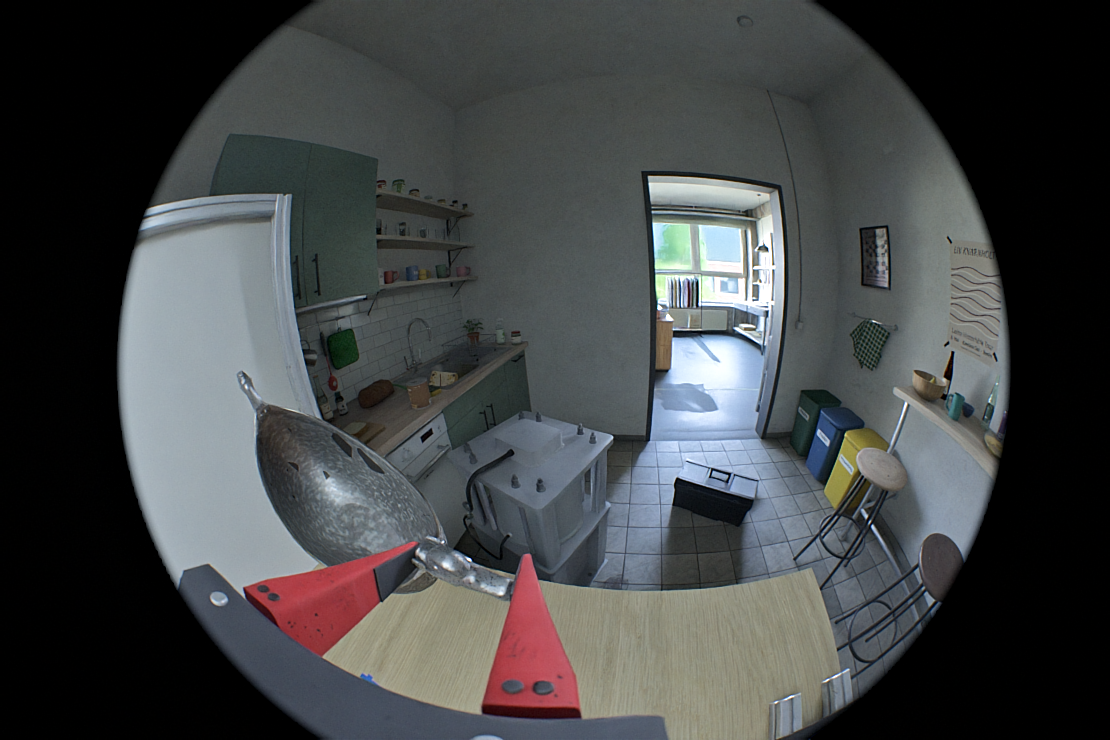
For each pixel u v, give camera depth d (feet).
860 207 3.047
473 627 1.080
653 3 1.511
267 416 0.582
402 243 4.593
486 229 6.786
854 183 2.907
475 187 6.431
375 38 1.484
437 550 0.318
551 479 2.519
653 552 4.091
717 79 3.701
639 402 7.384
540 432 3.017
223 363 0.752
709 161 4.896
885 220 2.337
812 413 5.178
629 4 1.669
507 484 2.463
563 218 6.285
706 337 19.708
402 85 3.343
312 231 2.198
